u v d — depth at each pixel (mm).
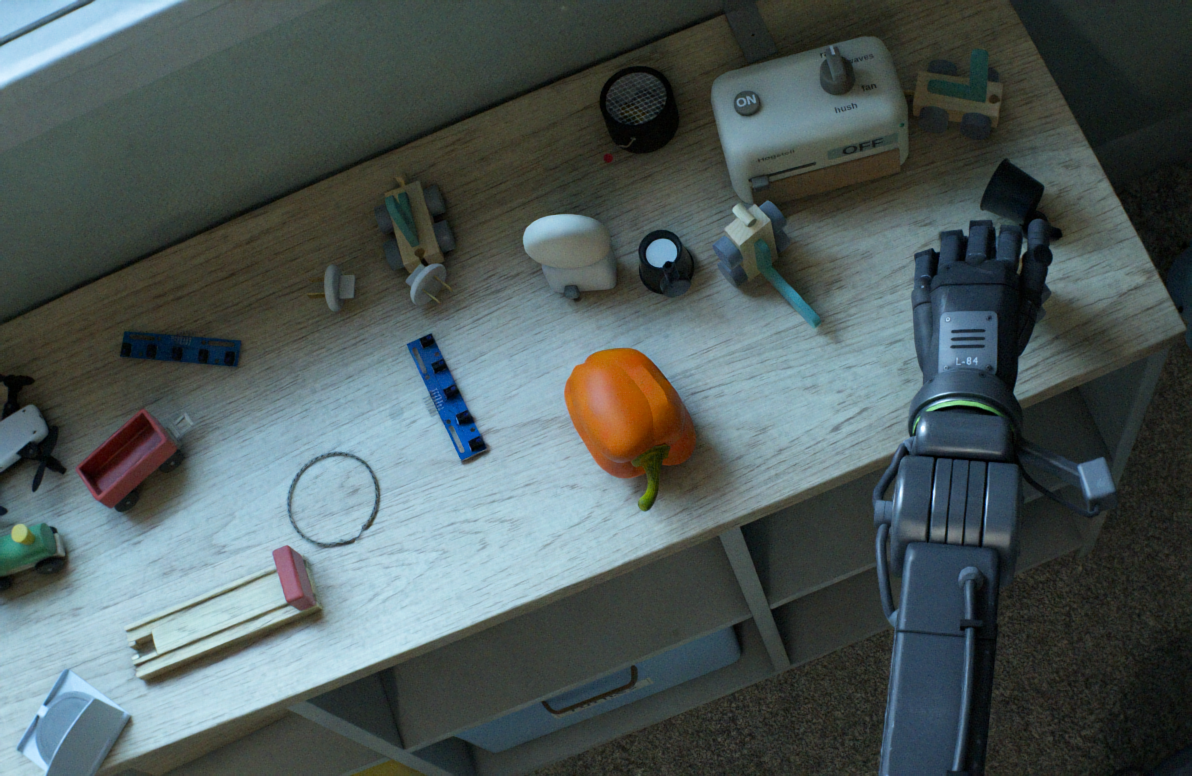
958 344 953
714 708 1704
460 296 1211
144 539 1189
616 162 1227
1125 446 1354
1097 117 1679
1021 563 1634
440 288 1214
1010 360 950
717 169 1211
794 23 1242
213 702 1139
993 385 923
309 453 1190
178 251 1265
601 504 1141
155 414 1222
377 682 1409
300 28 1118
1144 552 1682
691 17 1274
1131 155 1762
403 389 1194
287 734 1423
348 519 1168
